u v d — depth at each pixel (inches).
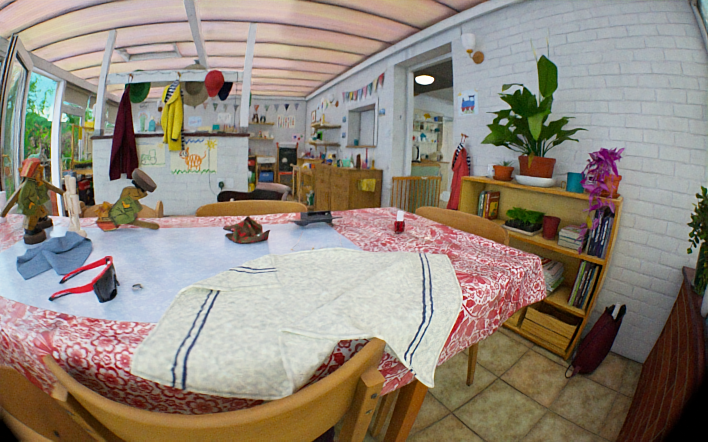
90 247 17.50
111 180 61.04
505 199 61.56
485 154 67.98
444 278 19.34
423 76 162.66
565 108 43.75
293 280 18.76
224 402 9.10
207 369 8.87
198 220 32.73
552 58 44.50
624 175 30.88
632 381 13.80
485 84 65.63
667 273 17.68
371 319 13.68
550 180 43.15
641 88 24.16
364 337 11.44
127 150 63.91
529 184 46.32
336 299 15.09
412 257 23.29
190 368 8.56
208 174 79.64
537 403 23.23
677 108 15.98
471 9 63.20
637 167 27.66
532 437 16.71
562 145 45.63
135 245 21.15
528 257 22.03
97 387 5.92
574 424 14.62
